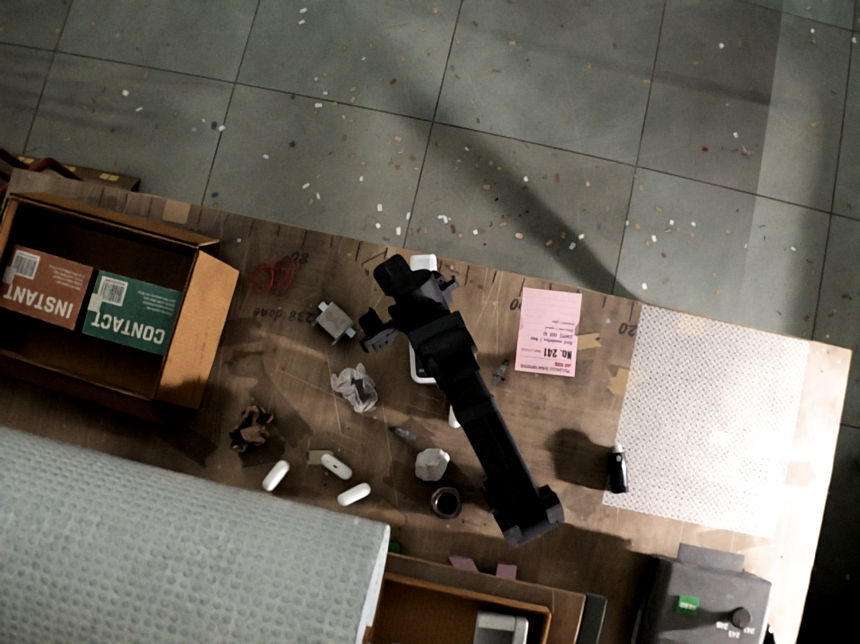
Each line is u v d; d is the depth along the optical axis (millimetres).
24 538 875
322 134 2601
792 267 2541
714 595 1508
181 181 2589
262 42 2638
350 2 2650
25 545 872
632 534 1675
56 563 867
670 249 2551
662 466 1689
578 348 1717
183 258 1742
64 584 861
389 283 1362
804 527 1672
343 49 2630
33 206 1665
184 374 1640
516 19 2638
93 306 1646
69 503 903
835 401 1700
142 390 1712
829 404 1699
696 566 1534
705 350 1714
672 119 2597
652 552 1670
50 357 1721
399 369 1716
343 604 872
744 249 2549
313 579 884
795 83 2608
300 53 2632
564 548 1673
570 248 2552
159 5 2658
